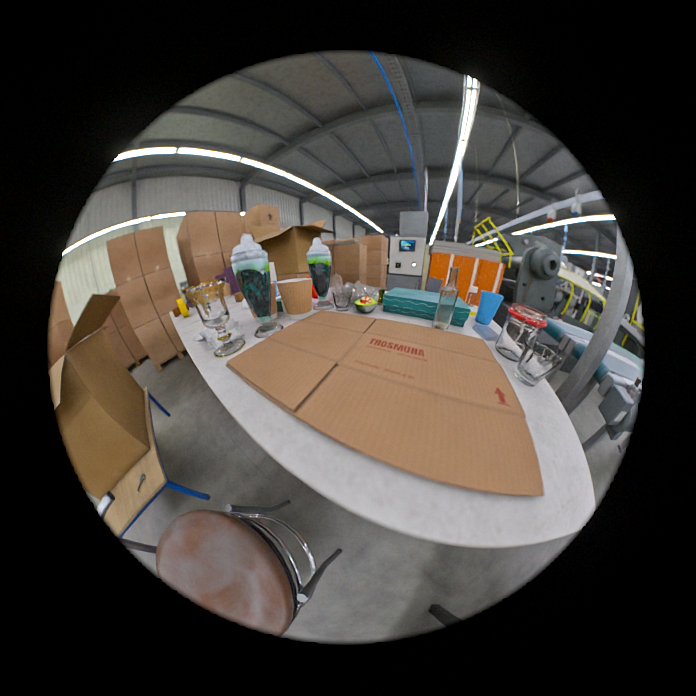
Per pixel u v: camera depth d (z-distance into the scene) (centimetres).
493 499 5.6
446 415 12.8
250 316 45.4
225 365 22.0
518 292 103.7
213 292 19.4
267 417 14.1
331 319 36.8
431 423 12.3
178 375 121.2
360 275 266.6
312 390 17.0
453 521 5.4
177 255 374.9
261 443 11.6
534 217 83.1
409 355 22.3
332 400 15.5
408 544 30.8
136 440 24.1
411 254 140.5
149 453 27.7
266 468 61.6
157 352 118.5
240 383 18.4
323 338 28.0
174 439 61.6
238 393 16.8
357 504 7.7
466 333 30.3
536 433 8.5
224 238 140.0
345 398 15.7
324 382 17.9
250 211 181.9
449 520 5.6
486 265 97.8
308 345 25.9
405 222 130.8
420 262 140.4
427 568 19.2
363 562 26.3
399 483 8.7
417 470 8.9
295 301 36.1
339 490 8.6
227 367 21.5
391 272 161.5
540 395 12.4
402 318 38.5
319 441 12.1
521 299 104.6
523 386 14.6
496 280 98.4
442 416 12.8
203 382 115.6
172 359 149.4
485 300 31.9
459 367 19.1
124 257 52.5
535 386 14.0
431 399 14.8
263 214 182.7
